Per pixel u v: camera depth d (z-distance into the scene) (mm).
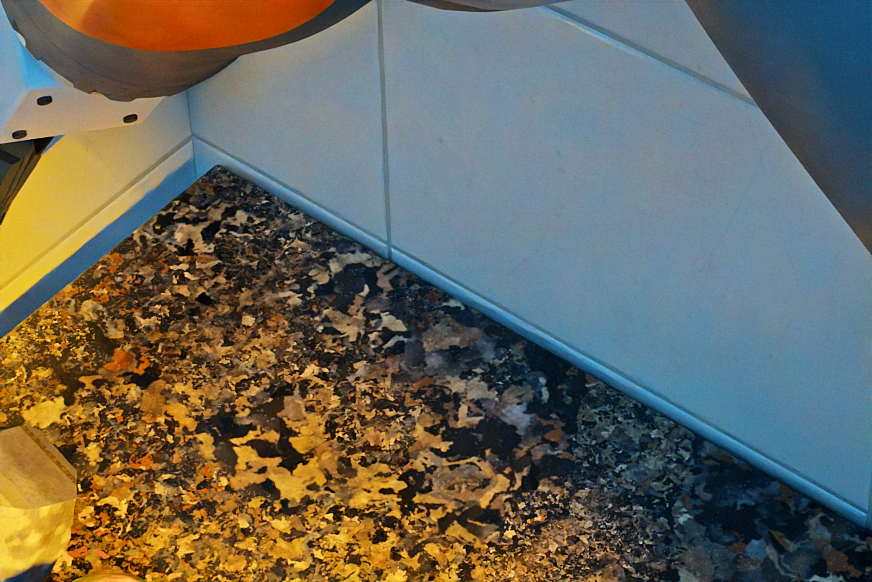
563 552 1060
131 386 1142
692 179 1024
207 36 722
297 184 1236
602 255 1096
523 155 1094
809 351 1036
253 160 1252
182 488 1093
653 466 1096
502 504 1081
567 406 1125
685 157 1019
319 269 1199
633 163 1045
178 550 1066
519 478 1093
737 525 1069
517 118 1082
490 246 1151
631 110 1026
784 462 1091
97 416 1128
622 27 1001
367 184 1193
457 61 1088
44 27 778
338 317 1174
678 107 1005
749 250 1025
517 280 1152
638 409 1123
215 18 705
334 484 1093
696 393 1106
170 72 776
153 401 1134
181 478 1098
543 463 1099
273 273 1198
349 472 1098
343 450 1108
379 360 1151
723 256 1039
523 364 1147
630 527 1069
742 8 345
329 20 731
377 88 1142
